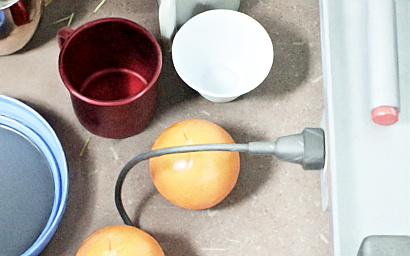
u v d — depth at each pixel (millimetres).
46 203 964
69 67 968
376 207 578
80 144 994
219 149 814
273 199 972
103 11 1061
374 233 571
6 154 984
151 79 935
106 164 986
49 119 1006
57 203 954
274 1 1069
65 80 933
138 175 981
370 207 578
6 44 994
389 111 587
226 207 968
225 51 1018
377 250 531
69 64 966
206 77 1020
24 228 952
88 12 1060
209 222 961
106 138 994
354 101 607
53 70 1029
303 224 962
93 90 1016
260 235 957
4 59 1034
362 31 628
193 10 1008
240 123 1007
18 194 965
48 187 971
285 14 1062
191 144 820
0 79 1024
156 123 1005
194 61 1007
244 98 1019
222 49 1017
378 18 613
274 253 949
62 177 966
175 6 959
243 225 961
